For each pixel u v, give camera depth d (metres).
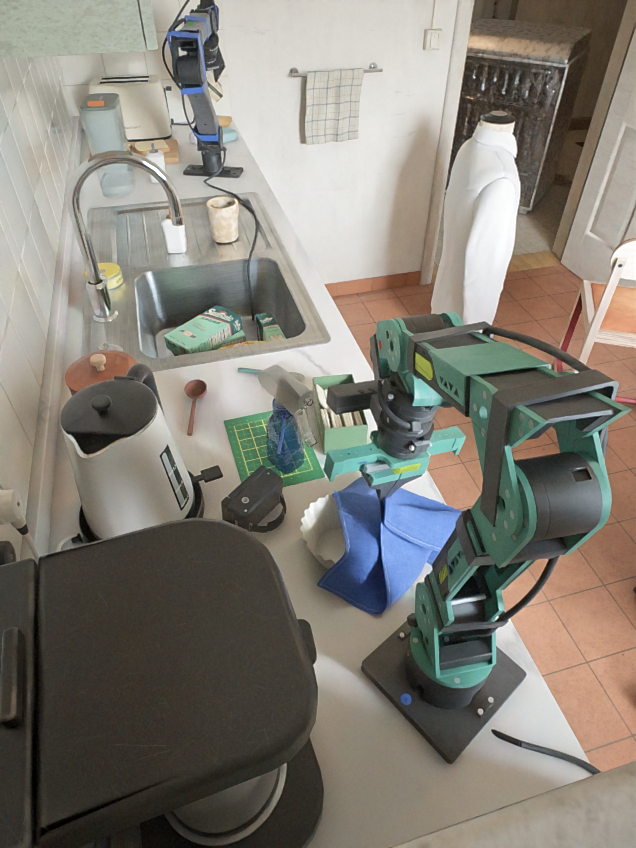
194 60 1.537
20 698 0.342
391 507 0.773
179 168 1.925
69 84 2.116
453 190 2.198
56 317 1.169
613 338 2.055
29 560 0.420
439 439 0.711
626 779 0.139
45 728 0.336
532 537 0.375
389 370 0.661
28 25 0.824
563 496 0.367
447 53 2.405
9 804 0.308
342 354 1.164
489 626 0.575
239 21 2.133
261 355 1.160
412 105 2.509
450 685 0.604
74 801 0.309
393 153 2.629
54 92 1.801
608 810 0.134
